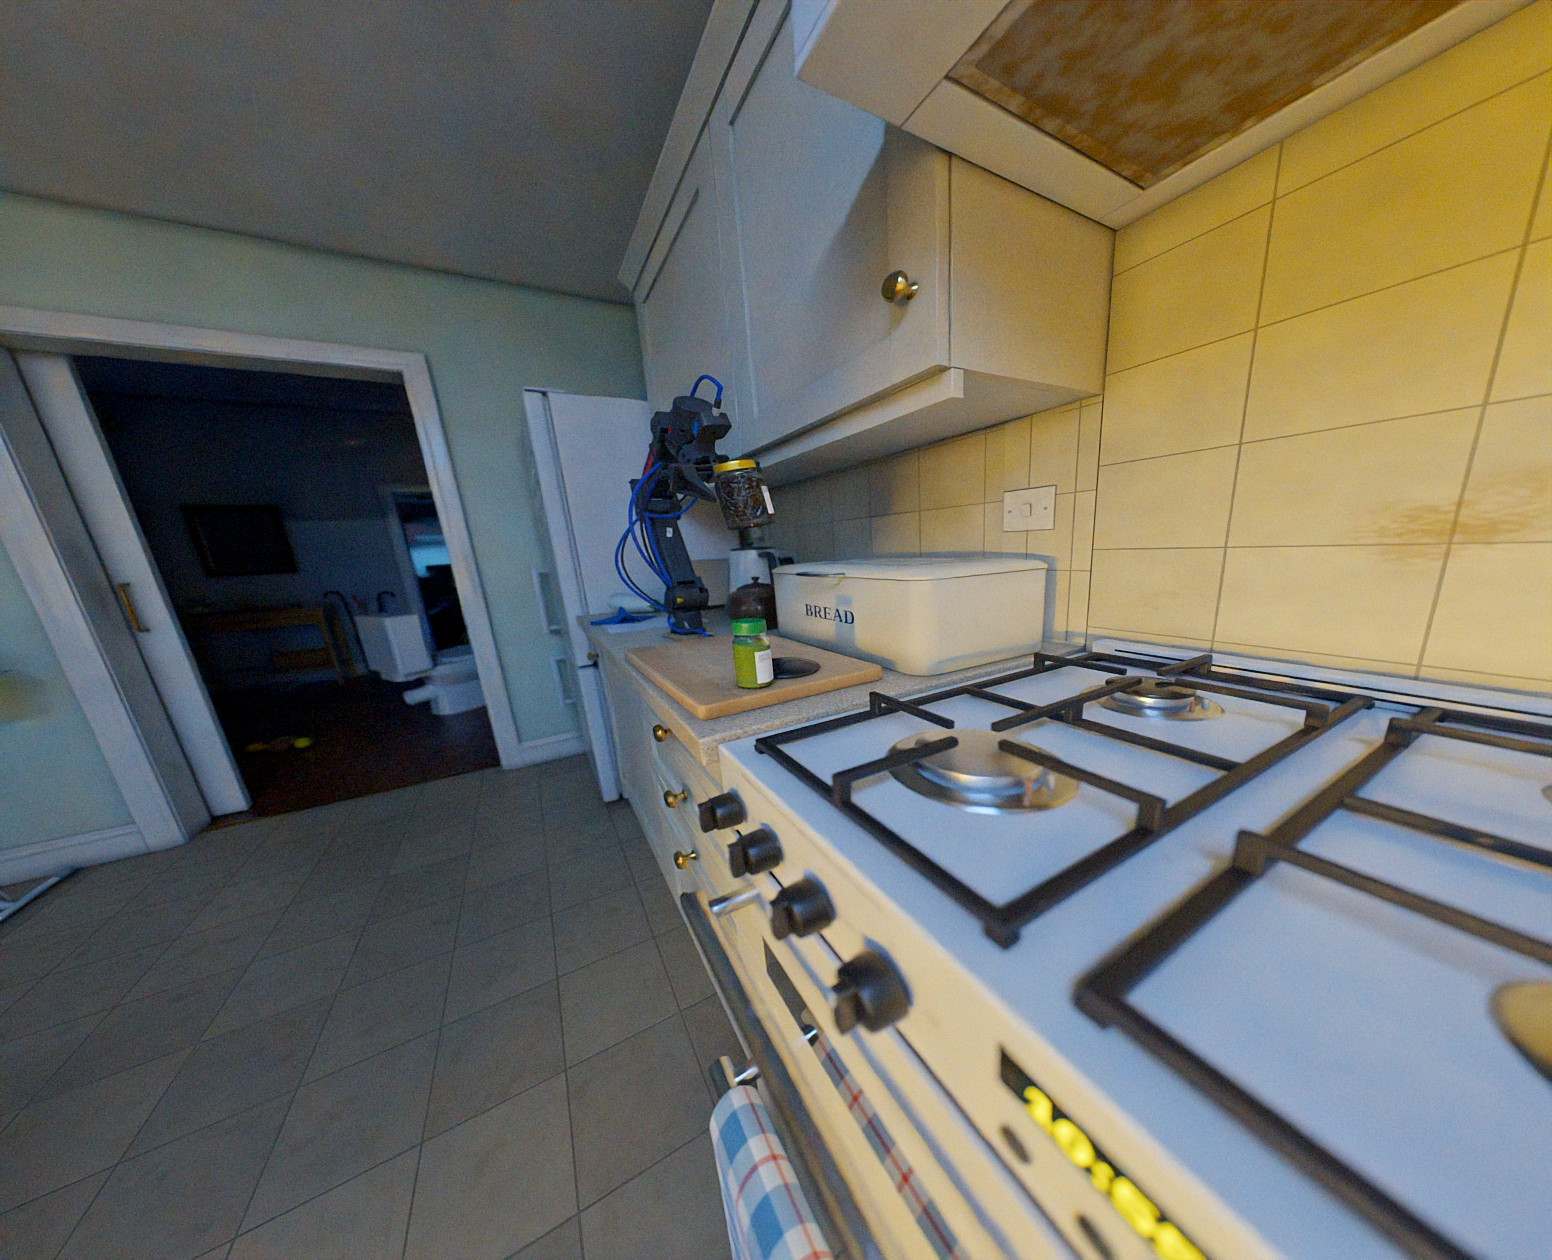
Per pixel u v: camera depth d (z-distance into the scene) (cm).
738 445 93.2
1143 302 57.4
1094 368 61.4
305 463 345.7
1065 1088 16.2
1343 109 42.4
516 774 190.3
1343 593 47.8
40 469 131.7
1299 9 34.3
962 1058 20.9
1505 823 27.5
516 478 180.1
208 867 139.9
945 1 32.4
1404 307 41.6
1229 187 49.4
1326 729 38.8
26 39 85.5
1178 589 59.9
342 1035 87.6
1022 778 33.1
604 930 109.0
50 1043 88.9
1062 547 71.6
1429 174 39.3
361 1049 84.9
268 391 309.5
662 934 107.0
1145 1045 15.9
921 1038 23.5
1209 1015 17.6
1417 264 40.6
